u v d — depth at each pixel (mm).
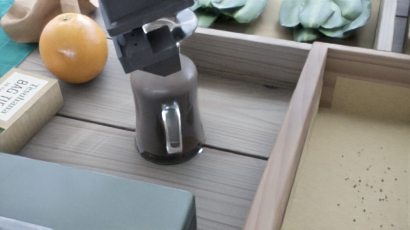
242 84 613
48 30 578
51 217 385
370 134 463
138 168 519
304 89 389
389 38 562
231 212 474
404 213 370
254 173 508
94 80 629
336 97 494
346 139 454
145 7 392
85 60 579
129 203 392
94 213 386
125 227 375
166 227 374
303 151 383
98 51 587
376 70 471
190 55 618
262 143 539
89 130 563
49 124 572
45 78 575
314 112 435
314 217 362
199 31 593
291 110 360
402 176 409
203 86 613
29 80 573
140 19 385
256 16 661
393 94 475
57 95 578
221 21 673
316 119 483
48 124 572
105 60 606
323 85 494
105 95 607
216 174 509
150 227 375
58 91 578
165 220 379
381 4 652
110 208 389
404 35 677
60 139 554
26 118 539
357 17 647
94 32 586
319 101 493
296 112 357
